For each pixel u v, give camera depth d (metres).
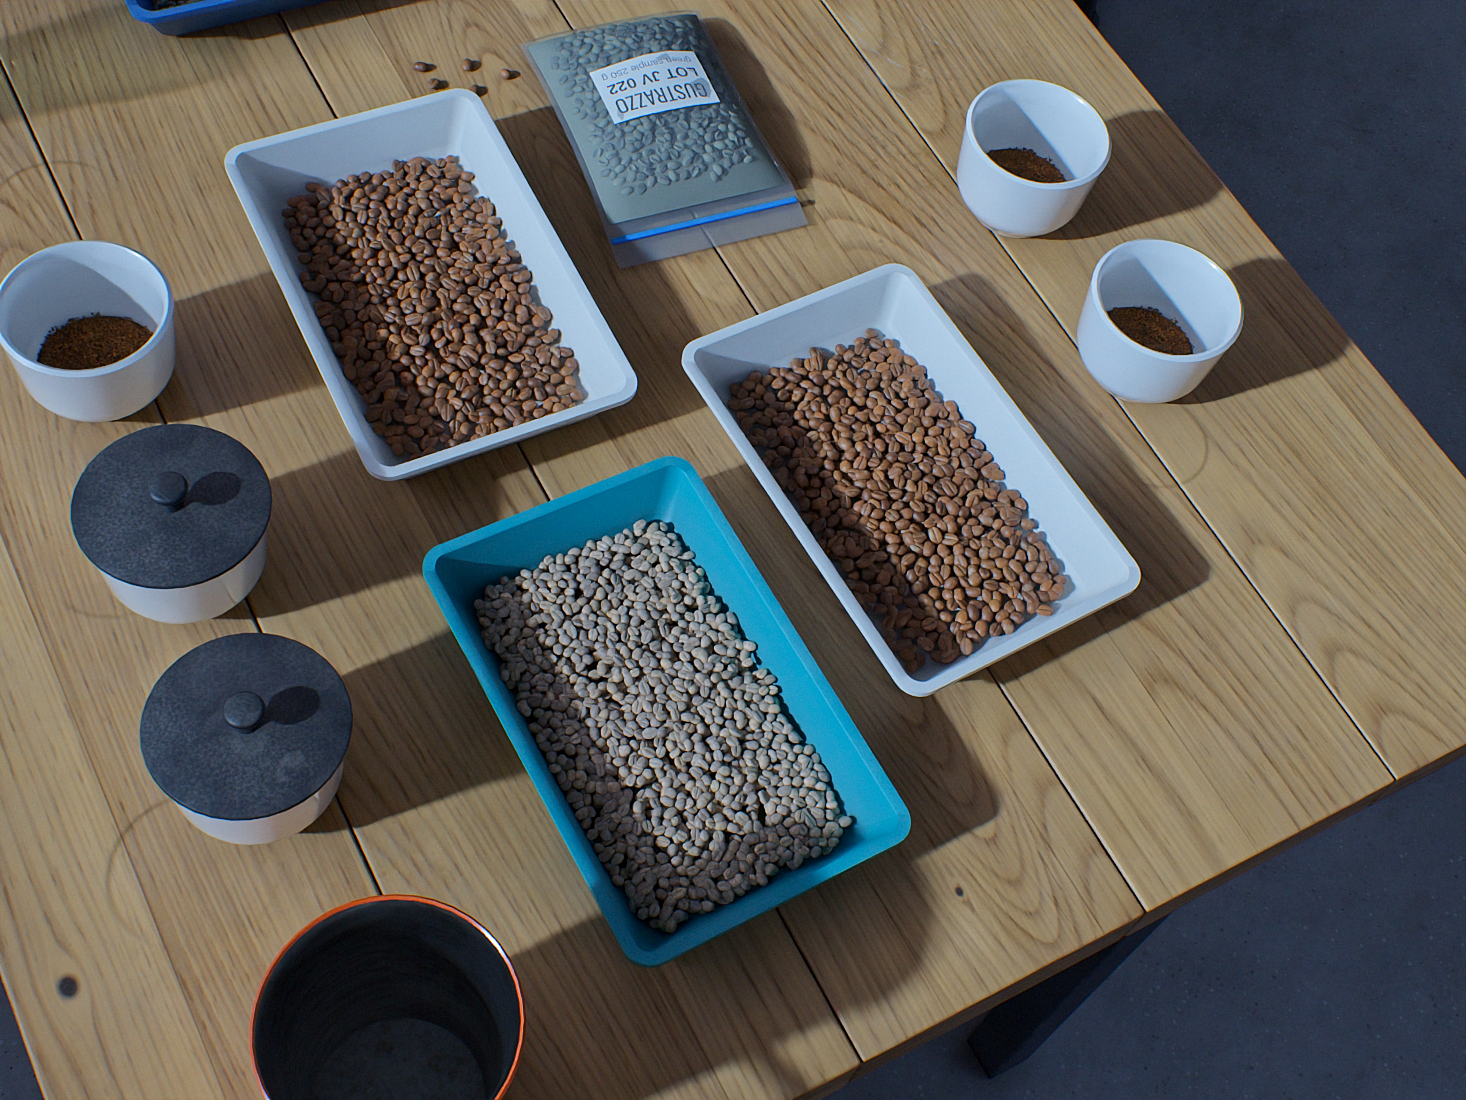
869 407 1.005
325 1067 0.789
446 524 0.941
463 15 1.129
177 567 0.831
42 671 0.870
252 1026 0.676
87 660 0.876
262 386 0.970
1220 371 1.062
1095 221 1.110
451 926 0.715
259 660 0.813
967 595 0.951
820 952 0.850
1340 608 0.988
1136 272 1.036
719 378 0.998
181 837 0.837
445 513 0.944
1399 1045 1.833
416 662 0.899
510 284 1.009
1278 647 0.970
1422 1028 1.846
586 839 0.848
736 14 1.161
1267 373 1.066
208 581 0.838
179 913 0.819
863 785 0.868
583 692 0.885
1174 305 1.049
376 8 1.123
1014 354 1.049
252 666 0.811
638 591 0.923
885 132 1.125
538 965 0.829
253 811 0.777
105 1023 0.791
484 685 0.859
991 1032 1.707
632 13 1.150
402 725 0.880
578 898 0.848
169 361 0.927
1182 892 0.890
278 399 0.967
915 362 1.026
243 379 0.970
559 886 0.849
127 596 0.850
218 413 0.957
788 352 1.015
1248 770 0.929
